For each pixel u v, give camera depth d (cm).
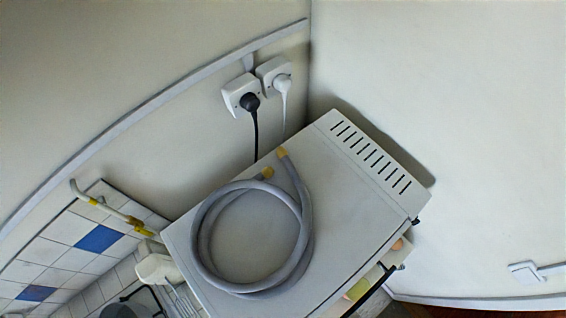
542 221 28.6
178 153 55.2
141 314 49.7
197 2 32.6
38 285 41.9
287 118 78.5
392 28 37.0
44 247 38.1
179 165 58.4
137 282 62.3
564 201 23.3
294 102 74.5
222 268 41.8
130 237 61.9
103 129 36.2
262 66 50.3
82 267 53.1
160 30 32.0
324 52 56.7
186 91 44.6
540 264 31.4
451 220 52.6
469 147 37.7
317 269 41.3
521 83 23.2
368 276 65.9
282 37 51.1
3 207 25.9
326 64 59.2
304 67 64.8
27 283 38.0
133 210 55.5
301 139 55.3
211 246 43.9
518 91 24.2
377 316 125.8
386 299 130.8
